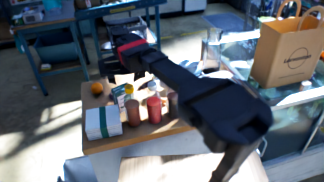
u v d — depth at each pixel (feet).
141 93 3.167
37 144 6.335
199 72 3.444
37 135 6.602
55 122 6.996
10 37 11.104
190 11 13.559
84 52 8.639
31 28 6.596
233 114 0.993
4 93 8.302
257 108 1.006
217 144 0.933
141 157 2.573
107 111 2.668
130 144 2.590
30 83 8.727
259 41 3.007
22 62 10.072
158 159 2.542
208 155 2.553
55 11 6.775
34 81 8.821
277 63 2.874
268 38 2.823
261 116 0.980
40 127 6.853
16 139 6.505
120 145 2.556
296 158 4.044
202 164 2.467
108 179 2.949
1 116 7.312
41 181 5.418
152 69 1.418
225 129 0.921
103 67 2.037
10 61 10.217
